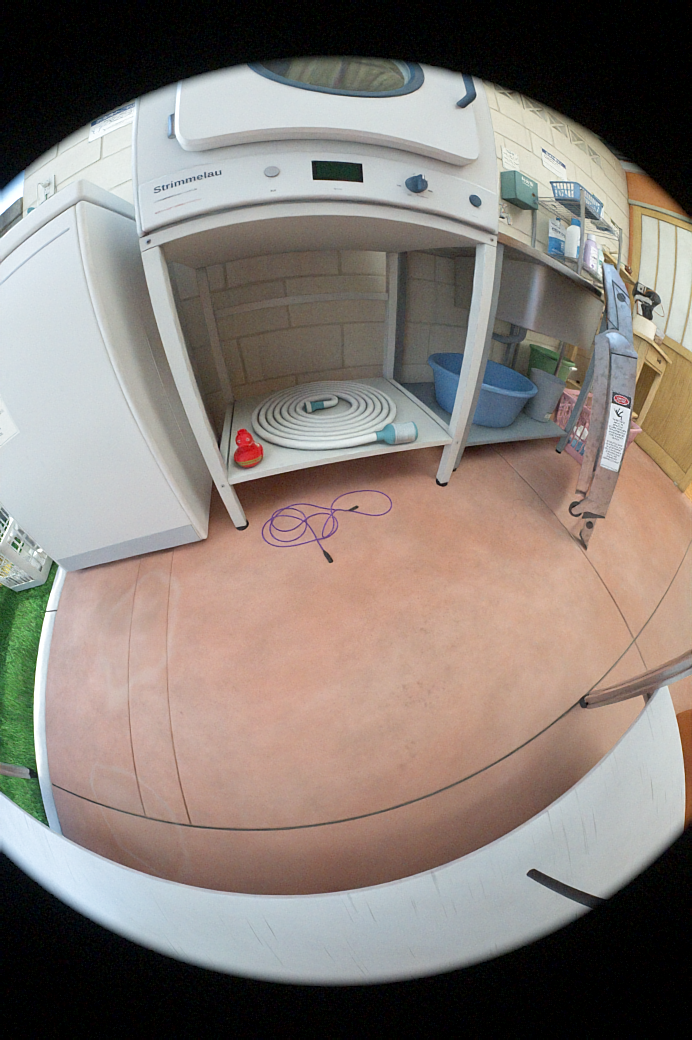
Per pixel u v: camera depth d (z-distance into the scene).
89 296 0.190
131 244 0.229
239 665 0.481
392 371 0.936
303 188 0.177
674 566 0.475
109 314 0.241
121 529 0.549
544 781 0.243
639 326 0.465
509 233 0.527
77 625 0.507
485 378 0.963
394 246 0.473
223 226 0.210
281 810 0.282
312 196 0.193
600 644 0.410
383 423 0.678
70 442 0.348
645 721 0.127
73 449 0.361
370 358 0.989
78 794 0.187
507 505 0.734
